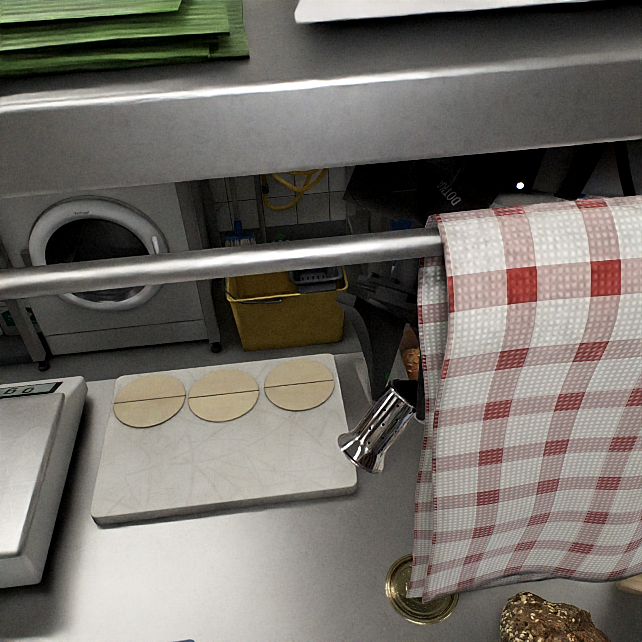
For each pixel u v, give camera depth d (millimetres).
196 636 663
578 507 343
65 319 2236
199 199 2522
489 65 185
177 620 677
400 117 191
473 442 292
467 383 264
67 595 705
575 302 242
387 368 574
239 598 693
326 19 195
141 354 2347
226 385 920
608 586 684
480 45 197
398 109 190
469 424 283
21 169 189
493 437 291
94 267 235
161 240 2041
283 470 801
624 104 197
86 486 818
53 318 2227
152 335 2331
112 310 2176
